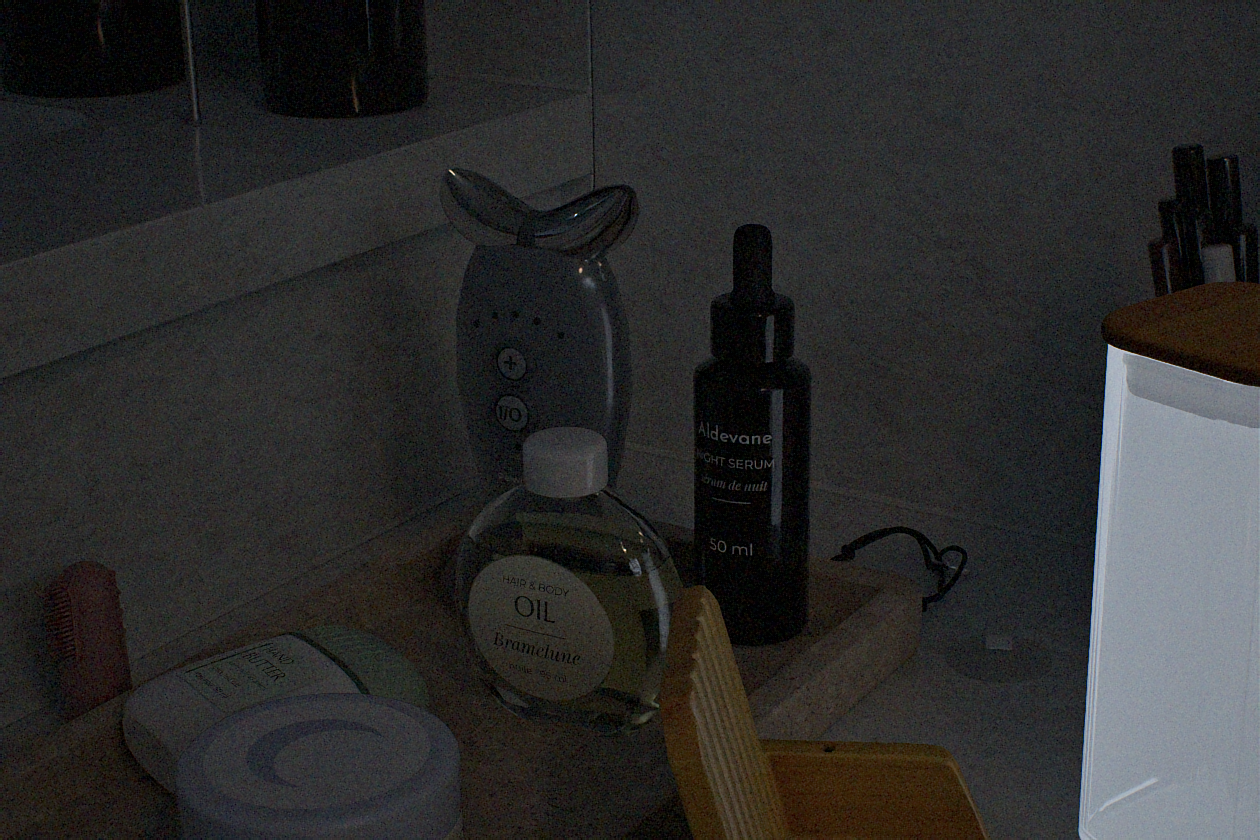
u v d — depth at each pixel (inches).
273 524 30.72
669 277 34.72
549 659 25.13
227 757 21.28
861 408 33.40
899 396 32.96
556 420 27.69
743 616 27.62
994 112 30.70
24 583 26.88
